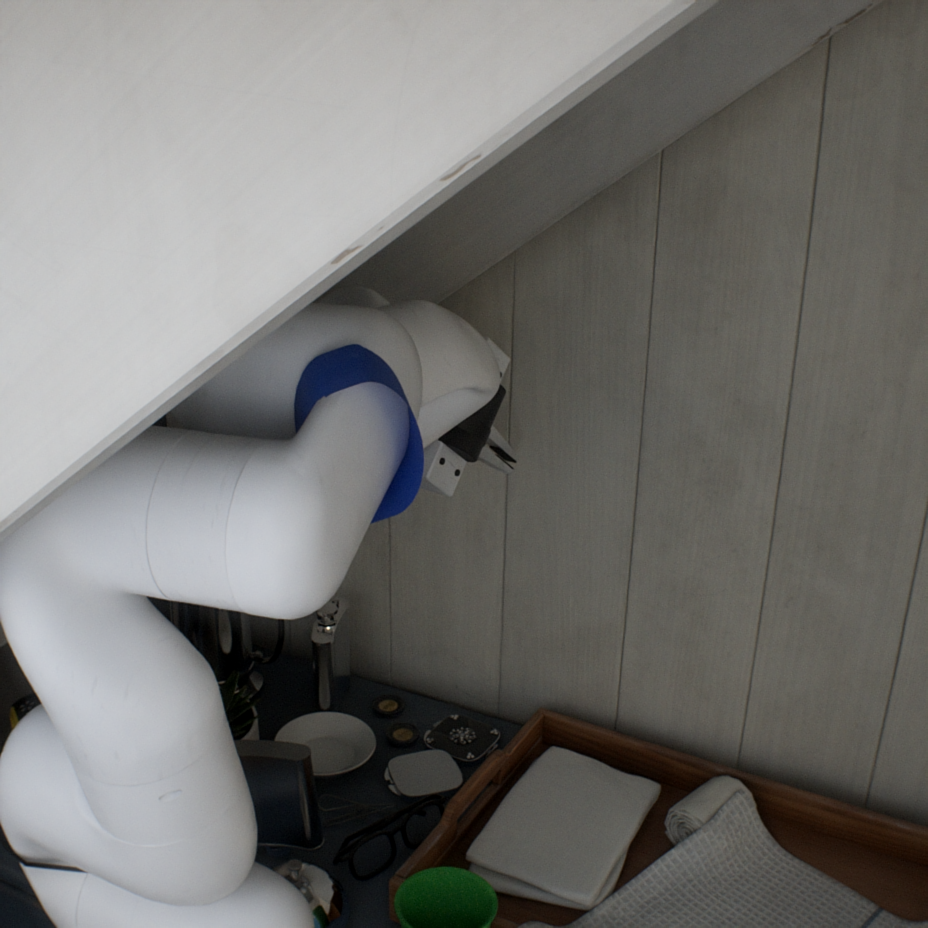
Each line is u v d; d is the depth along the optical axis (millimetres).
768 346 1155
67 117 404
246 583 584
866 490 1162
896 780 1258
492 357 940
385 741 1397
